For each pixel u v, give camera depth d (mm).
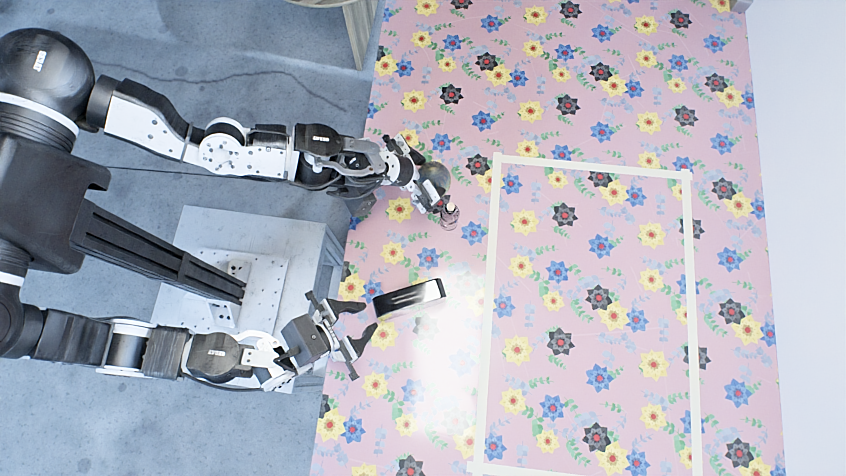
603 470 866
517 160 1037
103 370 666
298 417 1584
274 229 1267
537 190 1017
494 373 916
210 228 1271
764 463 864
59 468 1551
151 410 1597
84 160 597
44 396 1614
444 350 929
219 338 708
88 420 1591
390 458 878
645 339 929
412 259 980
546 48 1114
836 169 816
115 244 714
